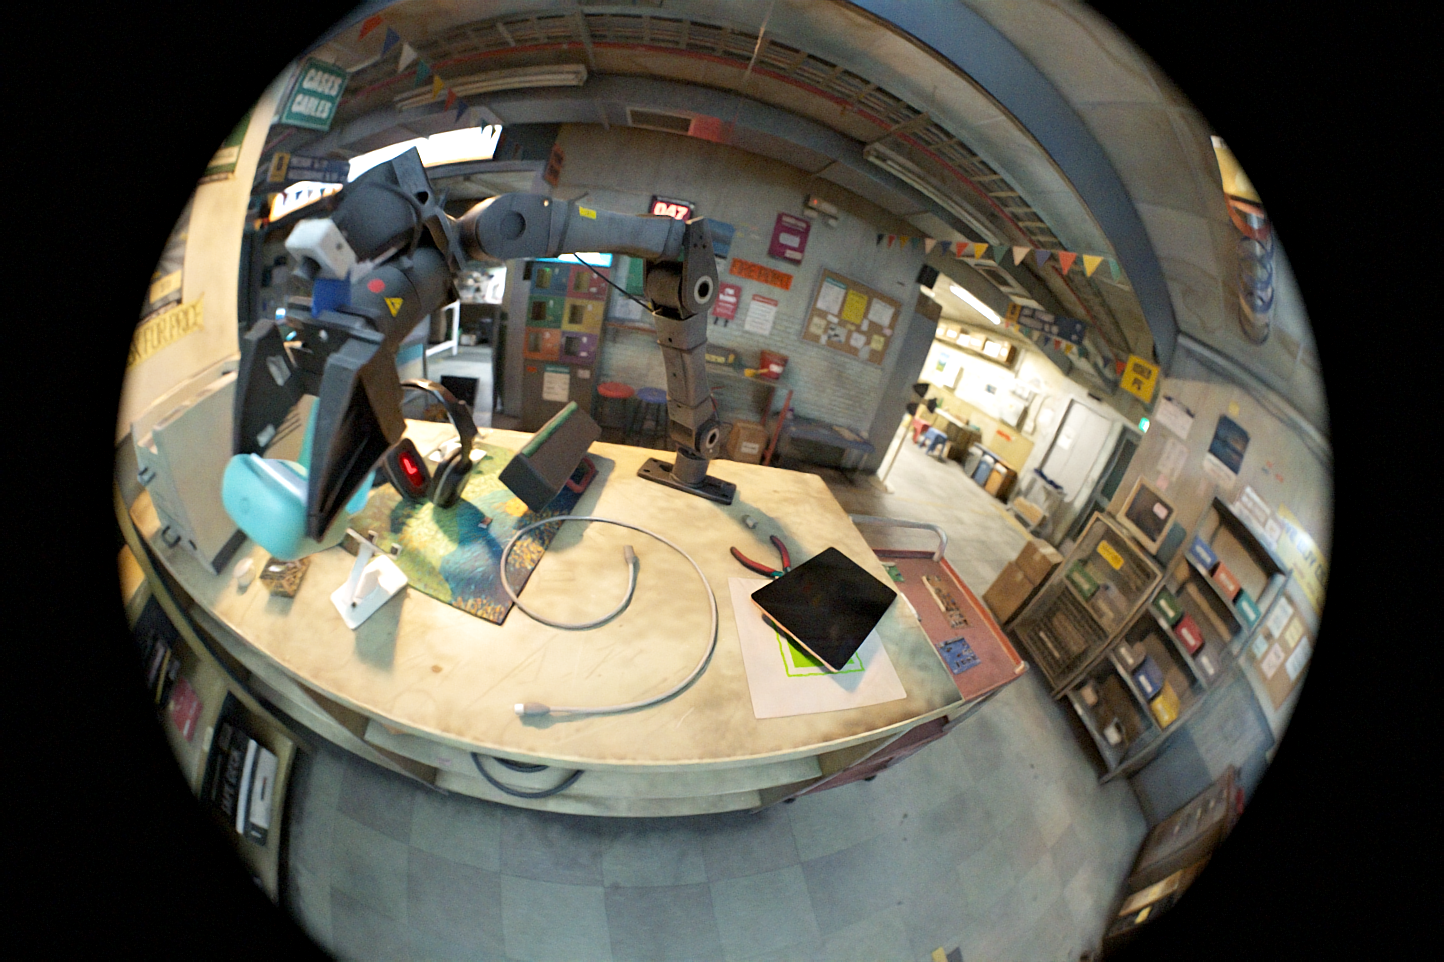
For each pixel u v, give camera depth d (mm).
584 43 499
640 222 274
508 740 222
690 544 531
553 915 376
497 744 214
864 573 560
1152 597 868
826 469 3443
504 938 239
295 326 83
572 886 483
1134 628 1106
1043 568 1723
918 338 2995
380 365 109
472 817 546
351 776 402
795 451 3428
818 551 598
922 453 5309
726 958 355
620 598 408
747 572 509
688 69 889
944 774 981
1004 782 901
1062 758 948
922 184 1291
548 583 392
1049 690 1405
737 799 784
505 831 558
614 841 654
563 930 341
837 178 1615
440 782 531
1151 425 1129
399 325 144
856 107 892
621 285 2352
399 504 396
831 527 679
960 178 1107
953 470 5064
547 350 2251
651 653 354
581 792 449
